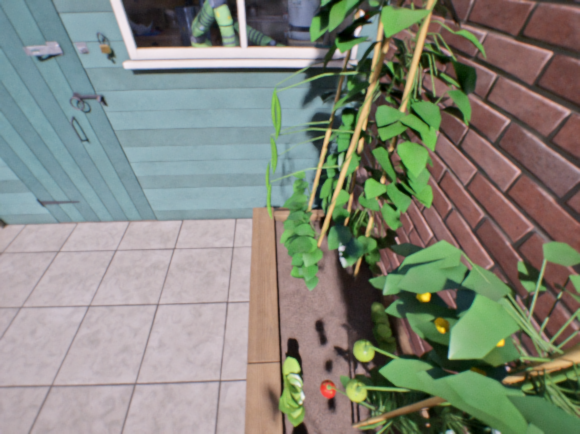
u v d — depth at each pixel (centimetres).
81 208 198.2
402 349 103.9
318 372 102.1
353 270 137.4
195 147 166.2
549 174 50.7
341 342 110.5
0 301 159.1
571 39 45.3
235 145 167.0
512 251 59.7
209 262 186.1
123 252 190.2
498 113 62.5
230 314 159.1
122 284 171.2
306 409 93.3
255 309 112.6
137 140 159.4
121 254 188.9
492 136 64.4
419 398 63.4
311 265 111.2
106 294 165.6
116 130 153.7
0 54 119.6
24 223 206.4
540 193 52.7
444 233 85.0
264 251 135.3
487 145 66.2
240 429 118.3
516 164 58.3
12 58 121.3
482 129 67.5
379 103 132.6
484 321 22.0
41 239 196.7
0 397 122.8
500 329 21.3
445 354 28.9
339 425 90.1
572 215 46.9
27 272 175.1
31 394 124.5
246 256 190.6
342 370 102.6
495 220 64.5
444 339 26.1
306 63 128.9
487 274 28.5
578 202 45.5
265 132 161.4
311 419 91.0
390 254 125.7
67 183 179.7
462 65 55.0
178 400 125.8
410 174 74.5
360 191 166.9
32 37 115.8
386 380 75.0
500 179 62.6
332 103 150.1
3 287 166.2
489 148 65.5
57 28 114.2
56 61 124.1
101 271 177.9
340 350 108.5
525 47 54.3
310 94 145.5
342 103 80.4
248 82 138.9
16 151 158.4
